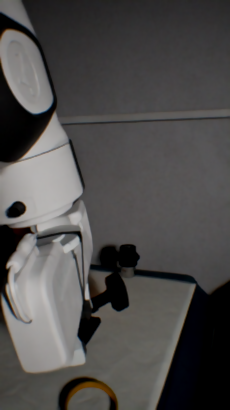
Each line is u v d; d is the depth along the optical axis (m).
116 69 0.724
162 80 0.698
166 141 0.725
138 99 0.724
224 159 0.695
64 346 0.241
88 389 0.414
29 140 0.194
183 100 0.694
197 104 0.687
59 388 0.418
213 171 0.708
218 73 0.661
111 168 0.782
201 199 0.730
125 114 0.728
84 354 0.315
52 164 0.266
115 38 0.709
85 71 0.747
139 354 0.472
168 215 0.763
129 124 0.743
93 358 0.468
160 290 0.644
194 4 0.646
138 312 0.574
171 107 0.705
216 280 0.763
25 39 0.197
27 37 0.201
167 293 0.632
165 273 0.723
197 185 0.726
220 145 0.691
